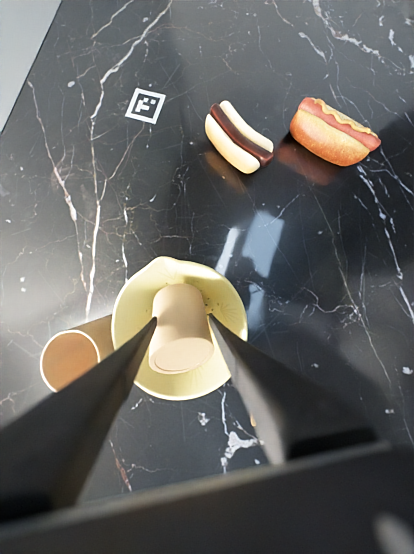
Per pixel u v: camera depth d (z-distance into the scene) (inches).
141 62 11.89
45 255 10.70
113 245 10.55
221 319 8.49
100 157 11.25
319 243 9.95
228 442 9.05
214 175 10.72
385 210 9.96
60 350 7.55
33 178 11.33
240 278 9.95
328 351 9.29
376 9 11.44
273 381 2.41
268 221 10.23
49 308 10.32
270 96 11.12
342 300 9.54
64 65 12.19
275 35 11.60
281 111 10.97
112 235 10.62
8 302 10.48
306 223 10.11
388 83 10.82
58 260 10.62
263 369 2.70
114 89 11.76
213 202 10.53
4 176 11.45
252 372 2.64
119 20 12.38
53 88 12.02
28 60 12.05
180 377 7.49
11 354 10.13
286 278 9.82
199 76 11.55
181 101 11.41
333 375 9.15
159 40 12.02
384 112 10.62
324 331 9.41
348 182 10.25
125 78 11.82
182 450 9.12
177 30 12.04
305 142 9.95
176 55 11.82
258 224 10.24
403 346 9.14
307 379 2.46
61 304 10.31
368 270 9.65
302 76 11.17
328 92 10.95
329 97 10.91
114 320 7.22
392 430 8.74
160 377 7.39
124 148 11.24
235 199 10.48
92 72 12.00
